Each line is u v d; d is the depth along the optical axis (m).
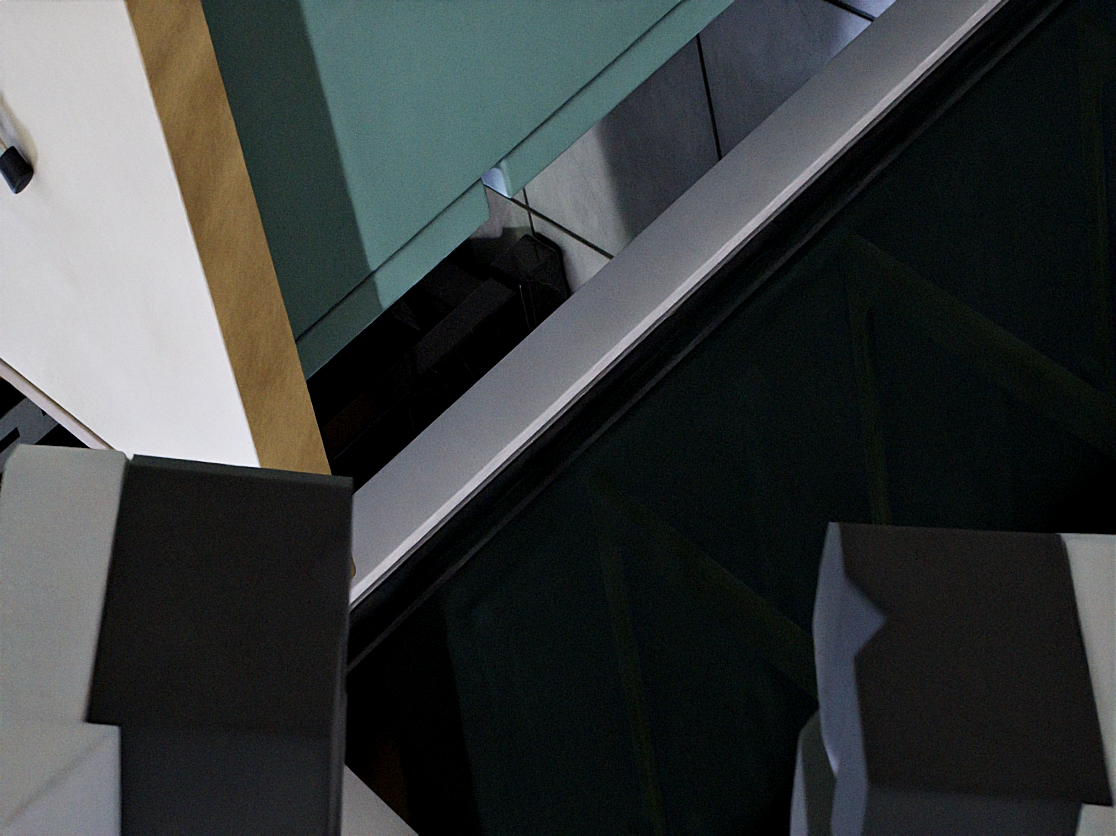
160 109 1.152
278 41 1.262
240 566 0.120
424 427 2.671
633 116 2.511
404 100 1.313
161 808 0.115
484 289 2.708
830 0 2.213
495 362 2.701
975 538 0.125
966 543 0.125
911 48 1.457
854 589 0.123
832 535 0.127
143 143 1.177
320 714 0.115
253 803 0.115
